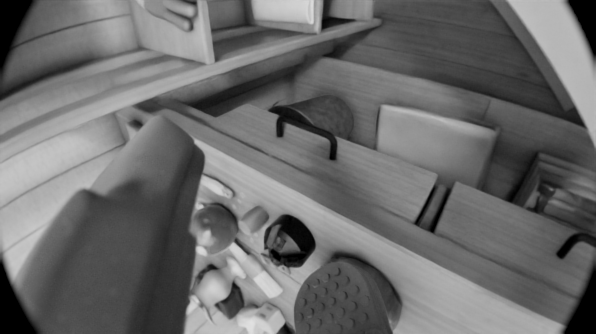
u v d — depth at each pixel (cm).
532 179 63.2
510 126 69.0
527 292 20.7
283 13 68.9
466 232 27.8
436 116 76.5
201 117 53.4
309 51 100.8
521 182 73.3
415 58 96.0
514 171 73.4
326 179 34.8
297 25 70.1
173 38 48.5
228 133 43.9
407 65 99.0
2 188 44.5
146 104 50.2
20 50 39.9
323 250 32.8
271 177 33.0
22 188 48.3
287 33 97.8
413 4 87.6
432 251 24.6
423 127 80.5
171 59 66.7
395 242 25.4
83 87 52.6
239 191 38.9
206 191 46.2
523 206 62.6
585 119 23.7
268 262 43.3
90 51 51.1
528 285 21.2
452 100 75.7
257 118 48.3
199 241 38.8
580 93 23.0
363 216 28.1
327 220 29.5
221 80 73.5
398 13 92.0
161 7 43.4
